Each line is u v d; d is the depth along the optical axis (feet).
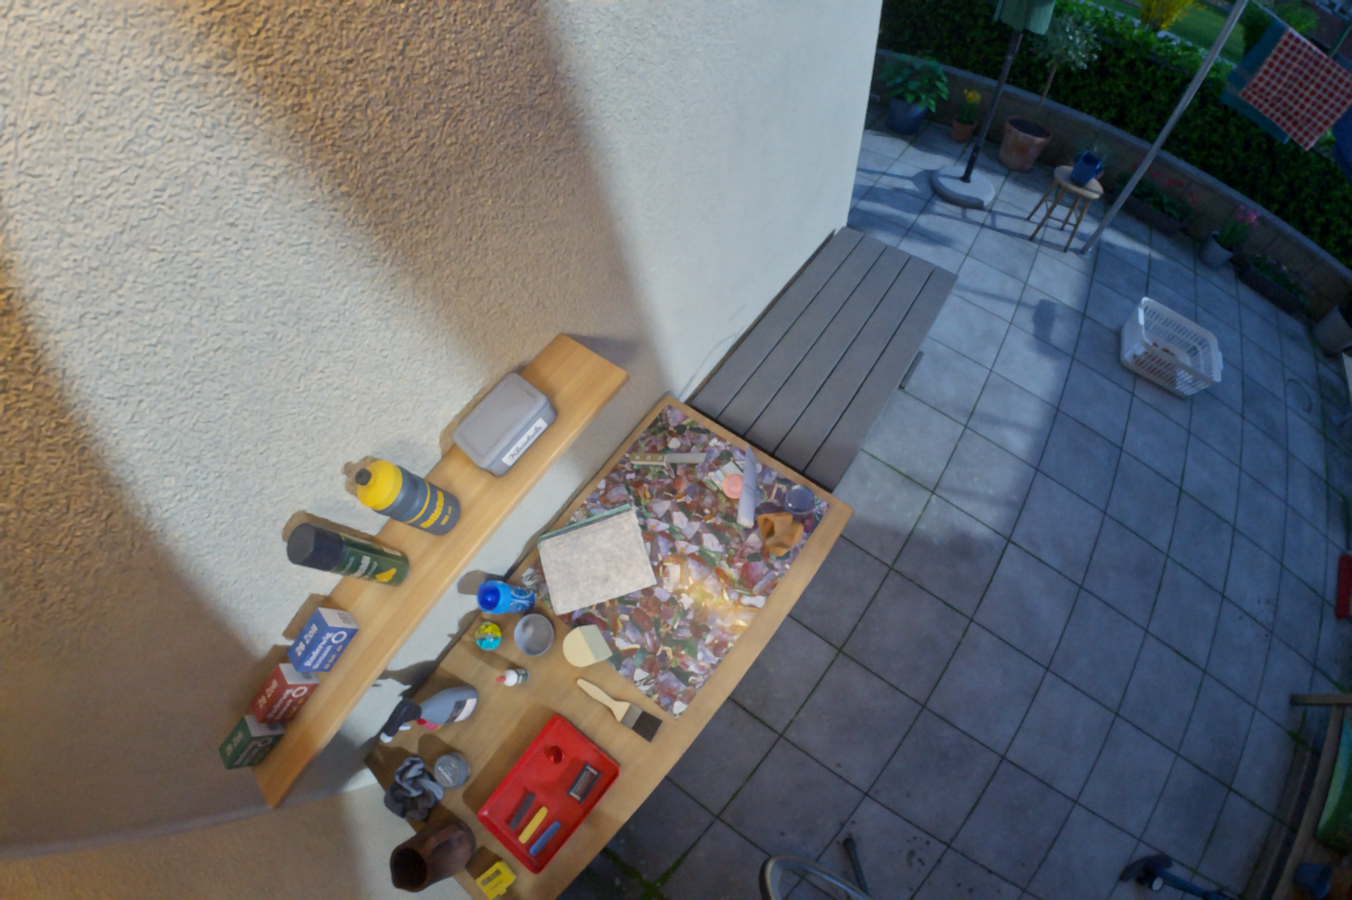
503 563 3.373
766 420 4.312
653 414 3.879
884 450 6.091
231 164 0.868
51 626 0.790
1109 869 3.177
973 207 8.092
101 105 0.501
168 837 1.397
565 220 2.103
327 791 2.699
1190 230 7.136
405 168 1.332
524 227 1.930
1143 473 5.269
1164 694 3.951
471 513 2.100
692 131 2.422
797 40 2.602
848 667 4.944
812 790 4.372
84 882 0.765
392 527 2.126
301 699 1.714
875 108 10.366
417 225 1.504
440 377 2.009
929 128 9.698
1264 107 2.781
